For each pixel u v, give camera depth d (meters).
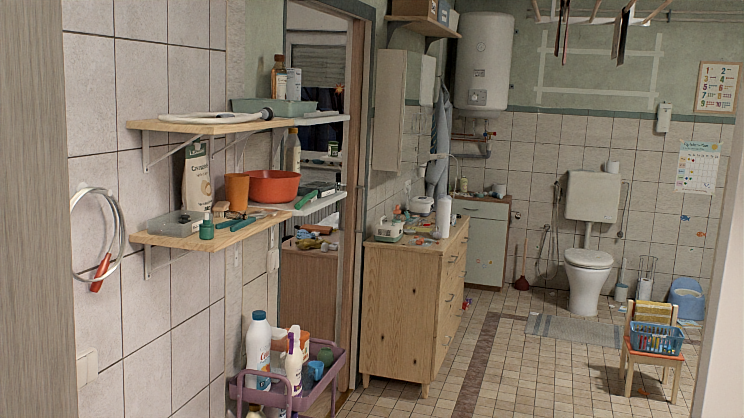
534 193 5.579
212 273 1.946
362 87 3.326
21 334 1.150
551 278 5.602
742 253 1.602
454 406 3.503
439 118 4.900
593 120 5.346
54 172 1.179
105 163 1.435
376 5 3.305
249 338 2.039
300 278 3.656
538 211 5.595
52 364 1.224
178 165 1.714
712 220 5.223
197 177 1.683
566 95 5.372
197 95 1.770
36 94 1.124
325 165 6.070
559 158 5.472
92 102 1.377
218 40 1.847
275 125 1.730
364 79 3.316
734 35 4.960
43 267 1.179
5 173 1.083
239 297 2.134
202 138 1.817
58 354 1.236
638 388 3.825
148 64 1.549
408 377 3.547
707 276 5.305
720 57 5.011
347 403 3.476
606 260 4.939
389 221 3.580
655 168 5.276
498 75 5.105
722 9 4.953
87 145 1.375
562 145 5.448
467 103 5.152
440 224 3.637
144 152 1.557
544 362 4.129
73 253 1.366
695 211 5.247
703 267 5.302
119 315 1.536
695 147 5.165
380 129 3.457
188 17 1.691
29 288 1.155
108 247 1.473
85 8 1.330
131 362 1.600
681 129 5.174
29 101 1.112
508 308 5.111
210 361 1.989
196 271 1.855
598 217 5.324
